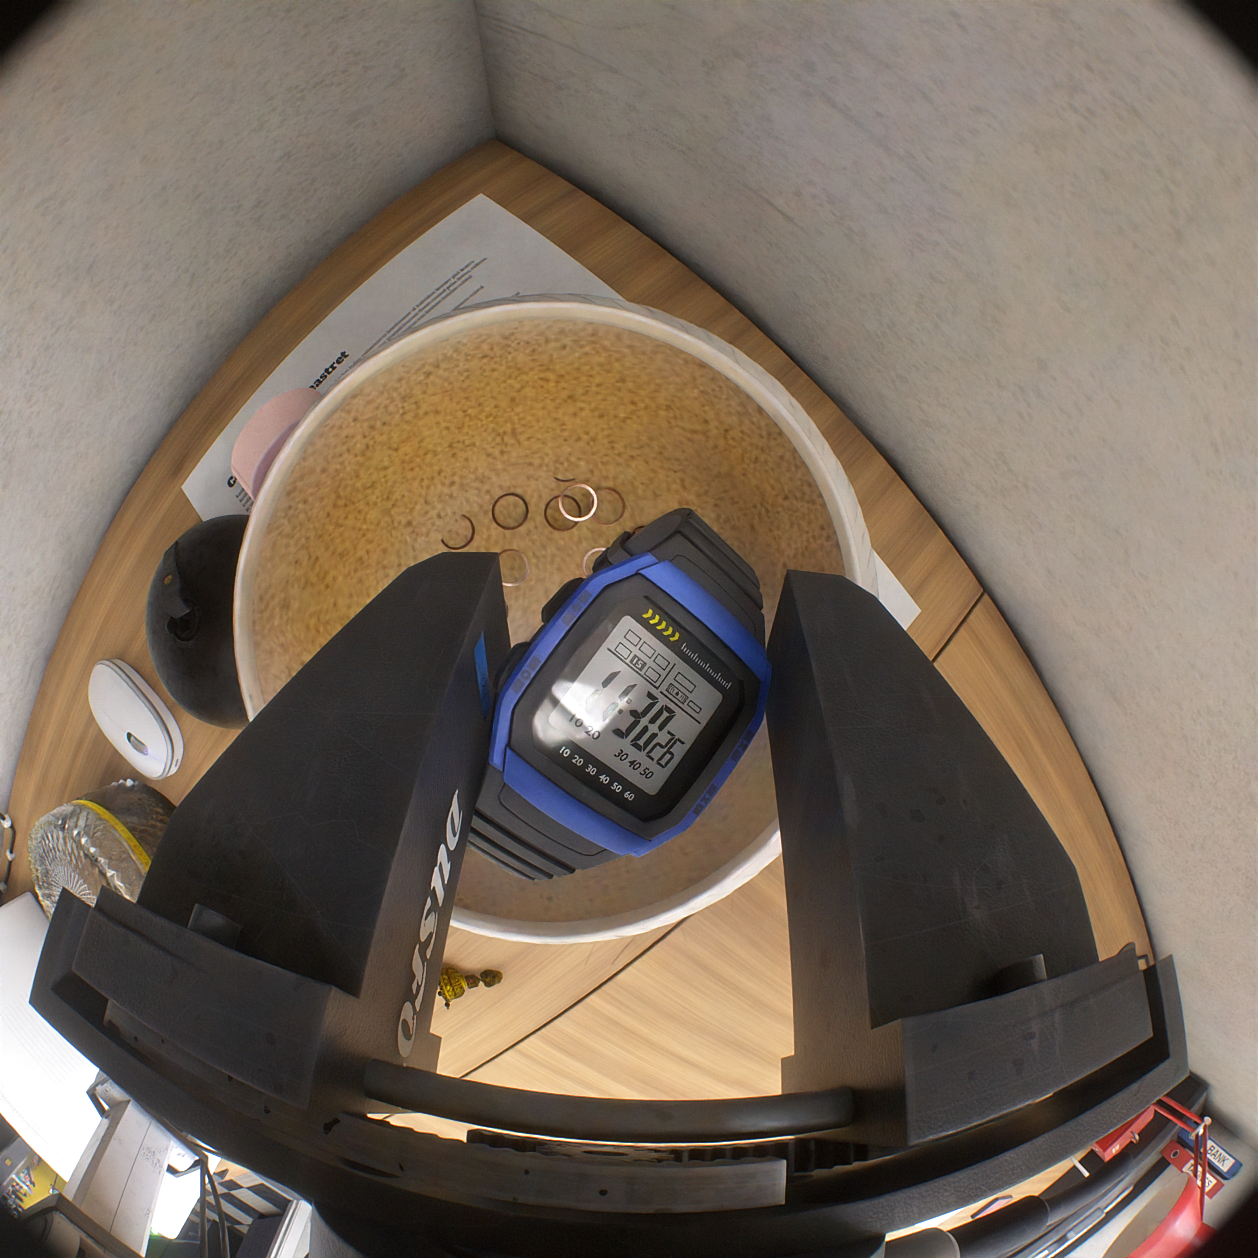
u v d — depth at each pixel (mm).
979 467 264
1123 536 192
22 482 183
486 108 270
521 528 299
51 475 207
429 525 286
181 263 197
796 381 319
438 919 65
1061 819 350
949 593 332
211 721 251
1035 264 134
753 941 333
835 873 57
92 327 169
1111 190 78
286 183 213
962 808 57
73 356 169
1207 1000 273
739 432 248
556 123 257
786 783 82
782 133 170
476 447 275
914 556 329
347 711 66
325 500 237
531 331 225
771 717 96
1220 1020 241
